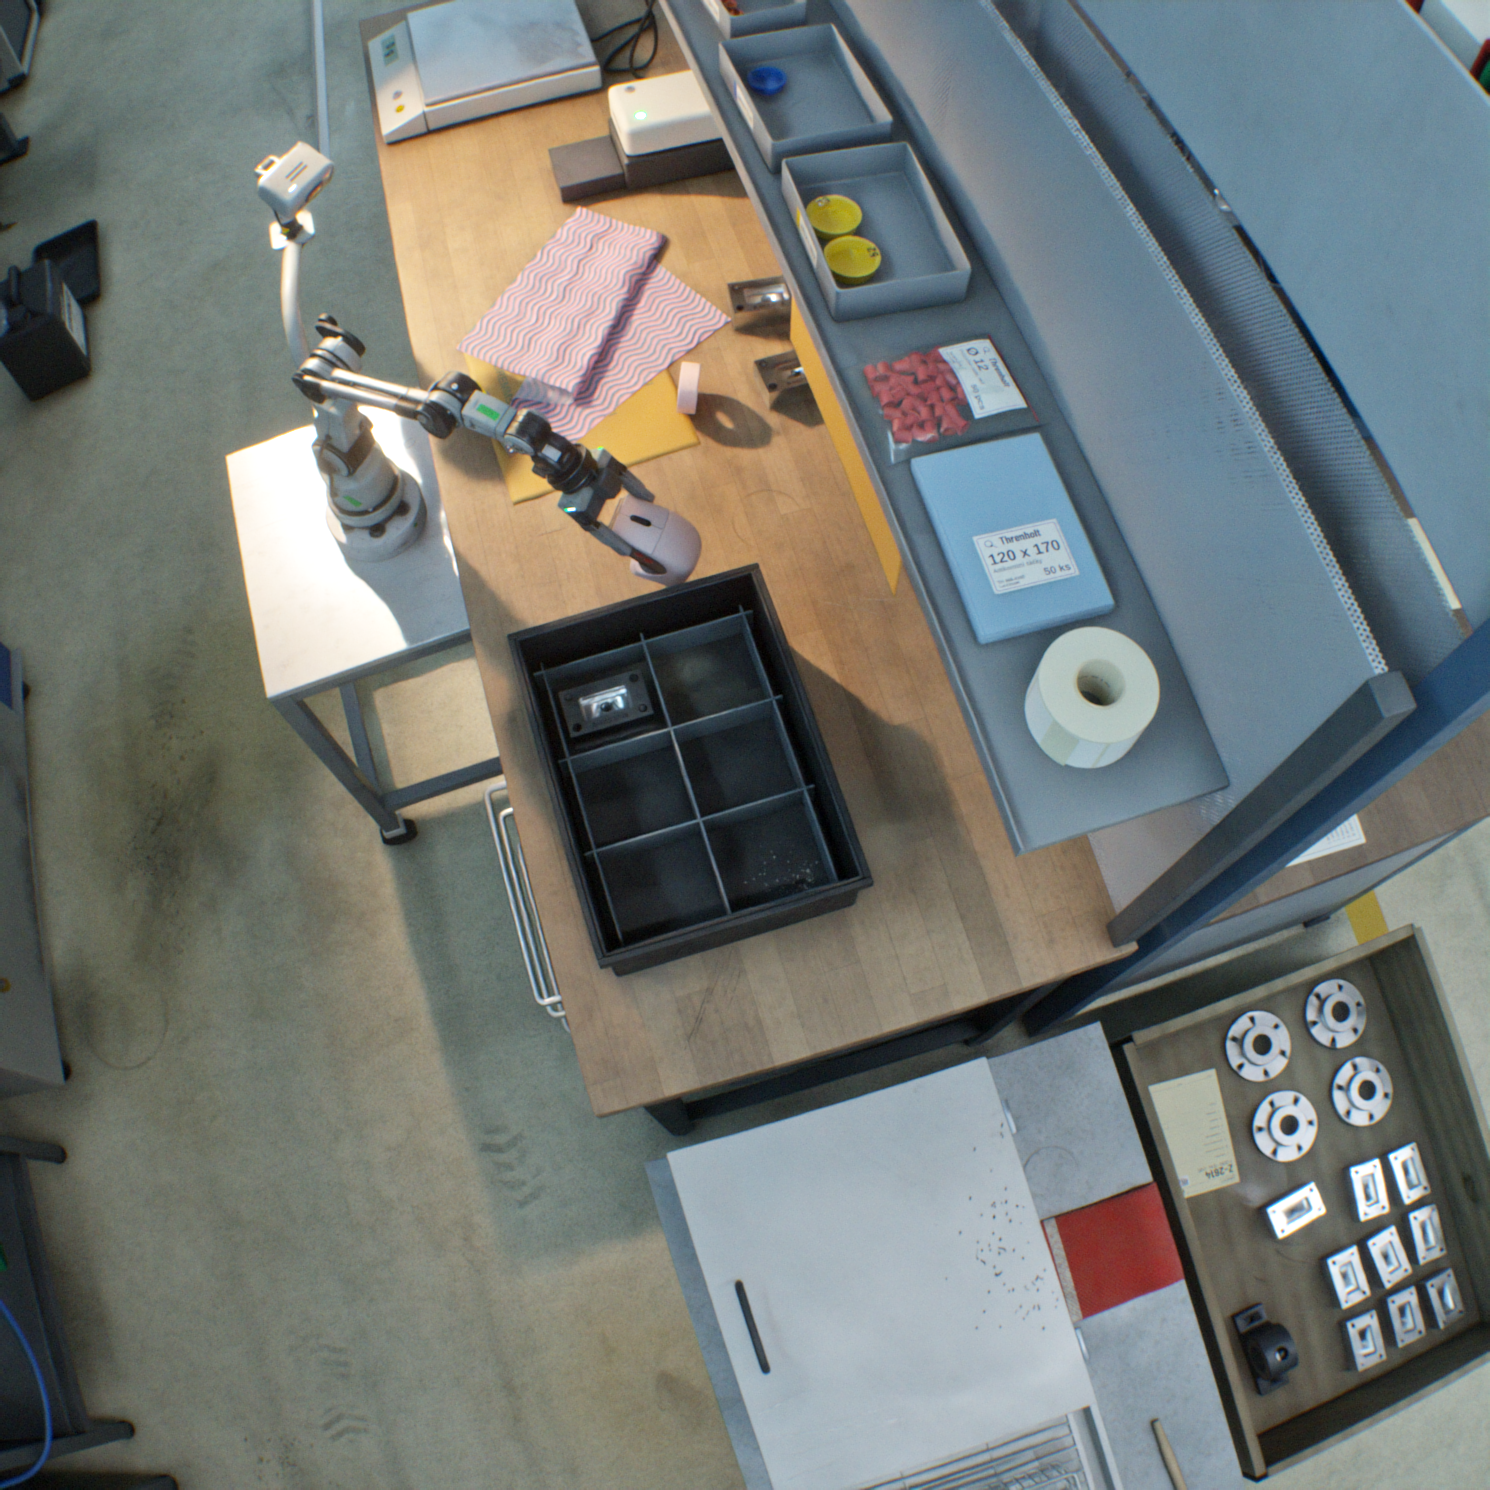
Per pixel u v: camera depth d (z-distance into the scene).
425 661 2.541
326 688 1.757
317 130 3.081
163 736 2.486
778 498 1.656
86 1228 2.136
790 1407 1.271
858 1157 1.368
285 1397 2.042
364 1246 2.149
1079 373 1.119
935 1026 2.297
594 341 1.722
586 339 1.726
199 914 2.358
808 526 1.642
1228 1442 1.465
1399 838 1.499
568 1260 2.149
